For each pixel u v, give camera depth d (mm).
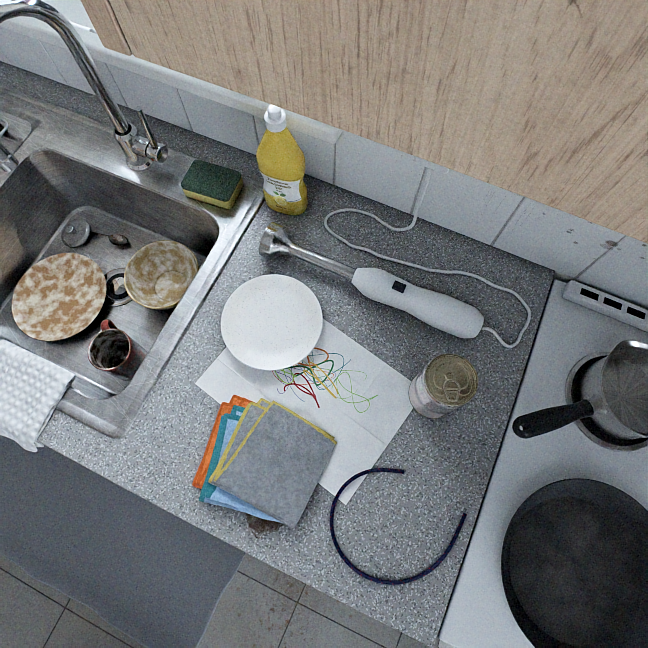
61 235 990
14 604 1390
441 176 694
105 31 249
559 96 171
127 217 990
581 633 588
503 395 706
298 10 187
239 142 844
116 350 893
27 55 883
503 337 738
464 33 166
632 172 186
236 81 241
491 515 650
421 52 180
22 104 904
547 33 153
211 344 733
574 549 623
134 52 255
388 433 685
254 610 1390
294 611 1389
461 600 613
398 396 704
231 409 691
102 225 1005
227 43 220
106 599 1391
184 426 689
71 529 1461
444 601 609
